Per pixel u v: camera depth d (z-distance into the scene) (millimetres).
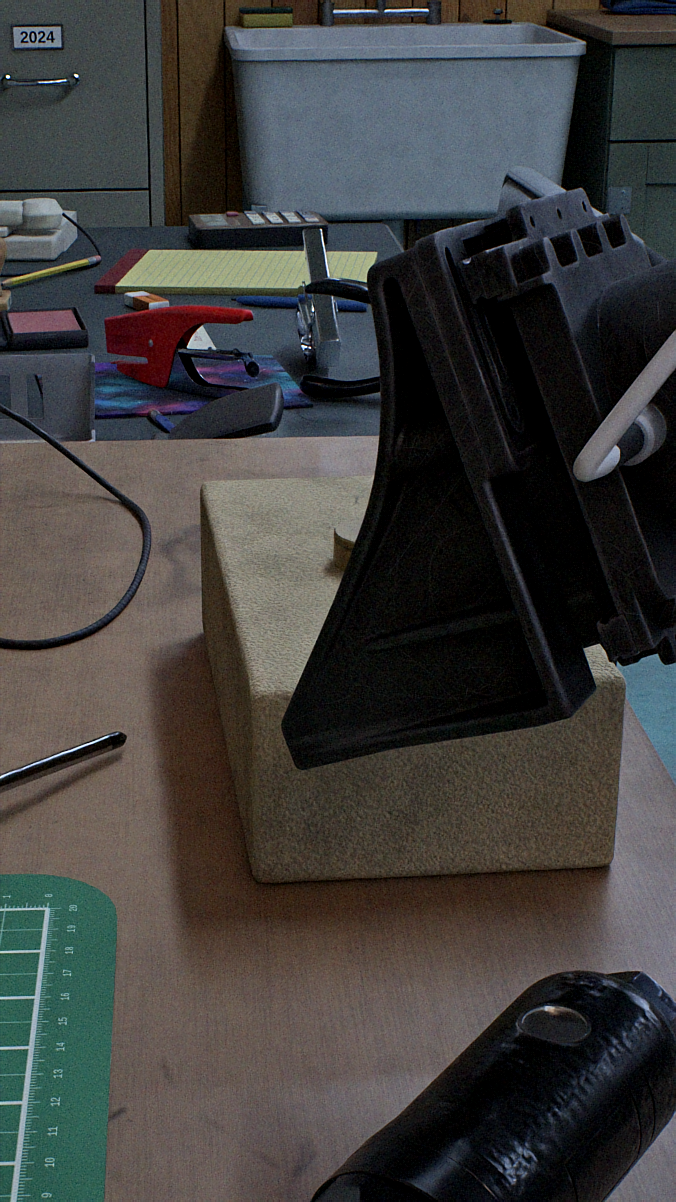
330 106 3225
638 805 653
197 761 690
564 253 409
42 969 552
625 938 571
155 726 719
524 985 548
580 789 598
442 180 3286
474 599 427
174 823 645
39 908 585
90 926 575
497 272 389
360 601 441
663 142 3246
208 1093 500
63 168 3192
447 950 566
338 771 589
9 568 889
